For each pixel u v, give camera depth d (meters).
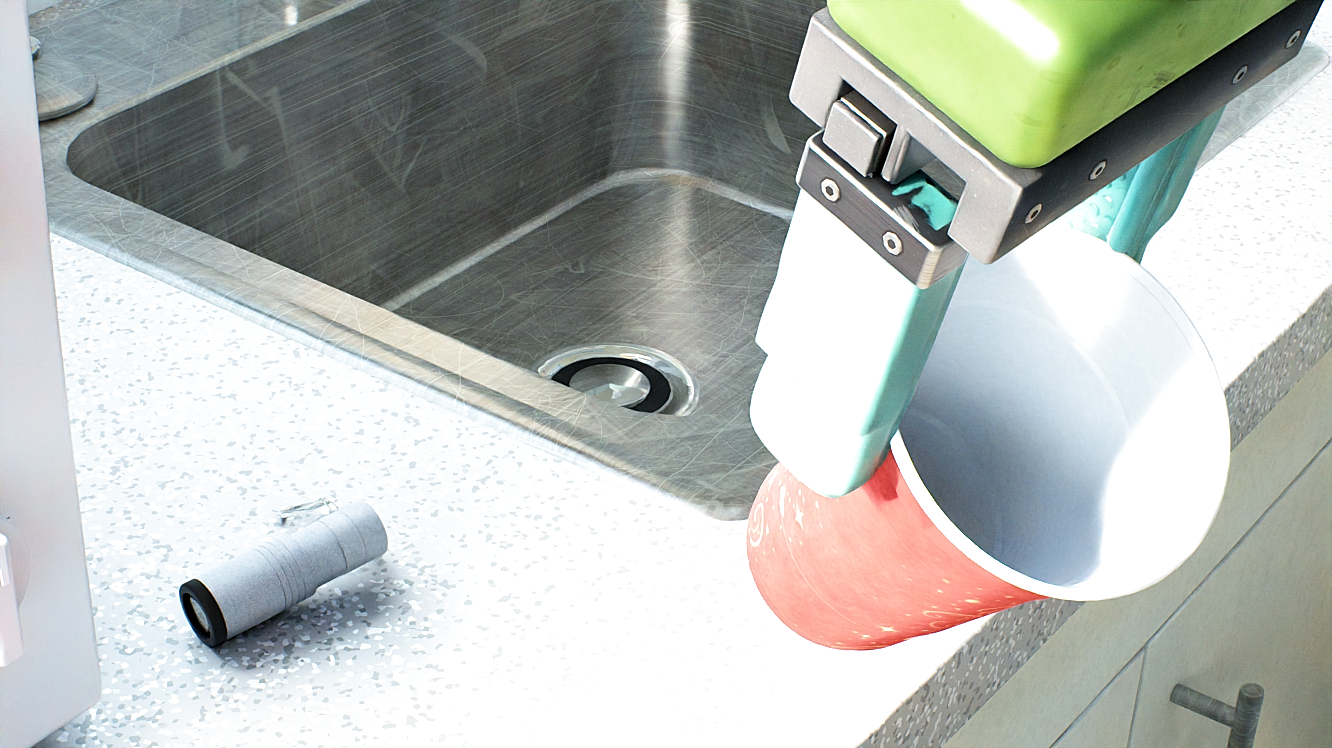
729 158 1.386
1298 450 1.166
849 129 0.403
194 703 0.714
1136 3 0.373
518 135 1.321
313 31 1.162
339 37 1.178
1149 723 1.108
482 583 0.773
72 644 0.668
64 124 1.050
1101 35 0.367
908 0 0.380
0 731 0.654
